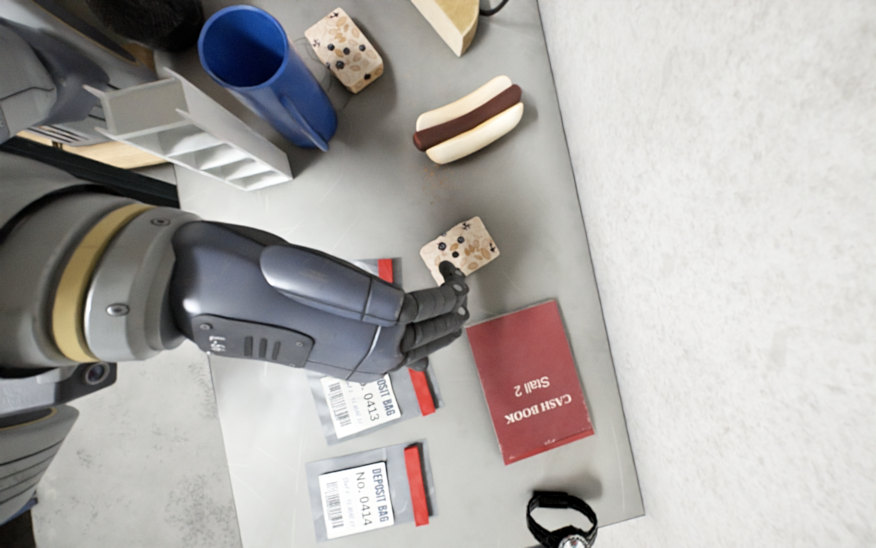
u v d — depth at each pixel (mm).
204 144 194
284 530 269
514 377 275
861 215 107
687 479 224
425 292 107
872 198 103
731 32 136
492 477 282
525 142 295
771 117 127
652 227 209
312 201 280
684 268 188
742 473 176
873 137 100
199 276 72
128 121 165
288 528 269
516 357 276
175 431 1103
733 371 169
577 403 278
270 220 277
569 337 291
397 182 286
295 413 273
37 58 142
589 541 238
